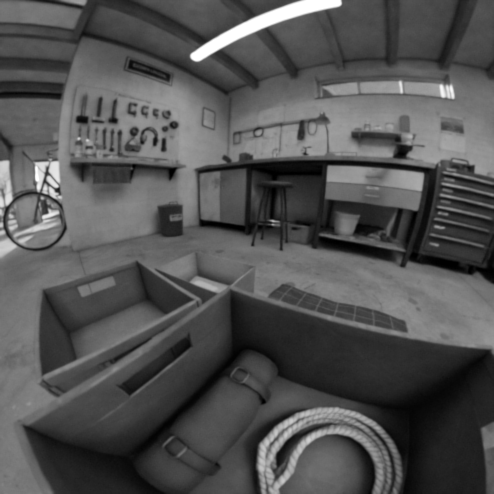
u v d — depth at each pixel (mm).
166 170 1724
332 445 118
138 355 117
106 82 828
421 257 1061
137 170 1456
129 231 1565
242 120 2109
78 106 759
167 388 155
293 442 134
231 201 1836
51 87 828
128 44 740
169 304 380
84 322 321
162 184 1739
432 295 642
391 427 118
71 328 290
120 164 1228
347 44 788
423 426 83
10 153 1687
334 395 209
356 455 91
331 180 1186
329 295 737
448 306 526
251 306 237
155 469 58
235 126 2207
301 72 1396
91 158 942
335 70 1182
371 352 159
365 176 1029
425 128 952
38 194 981
